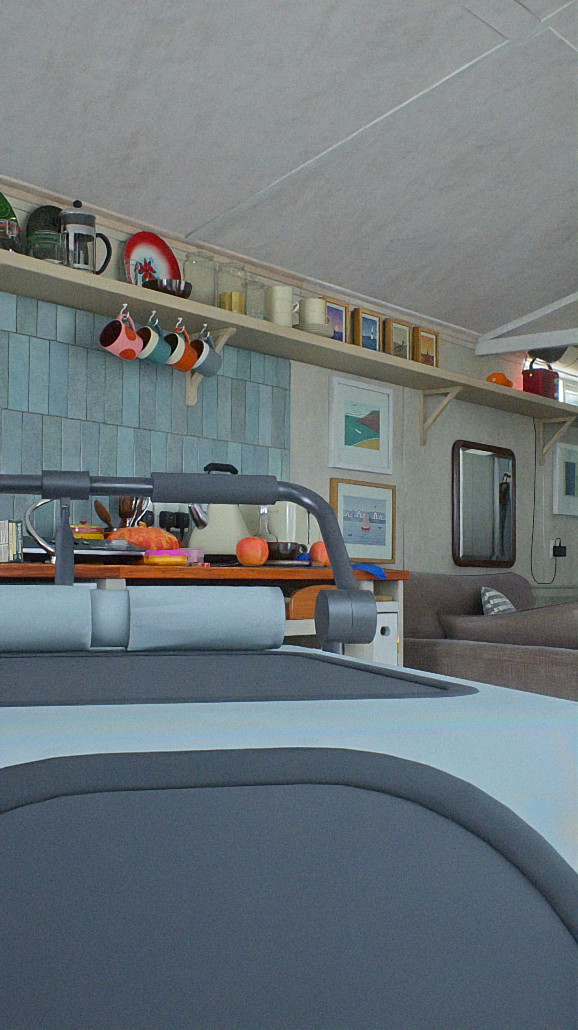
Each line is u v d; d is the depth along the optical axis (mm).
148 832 454
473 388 4691
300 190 3524
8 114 2858
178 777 464
